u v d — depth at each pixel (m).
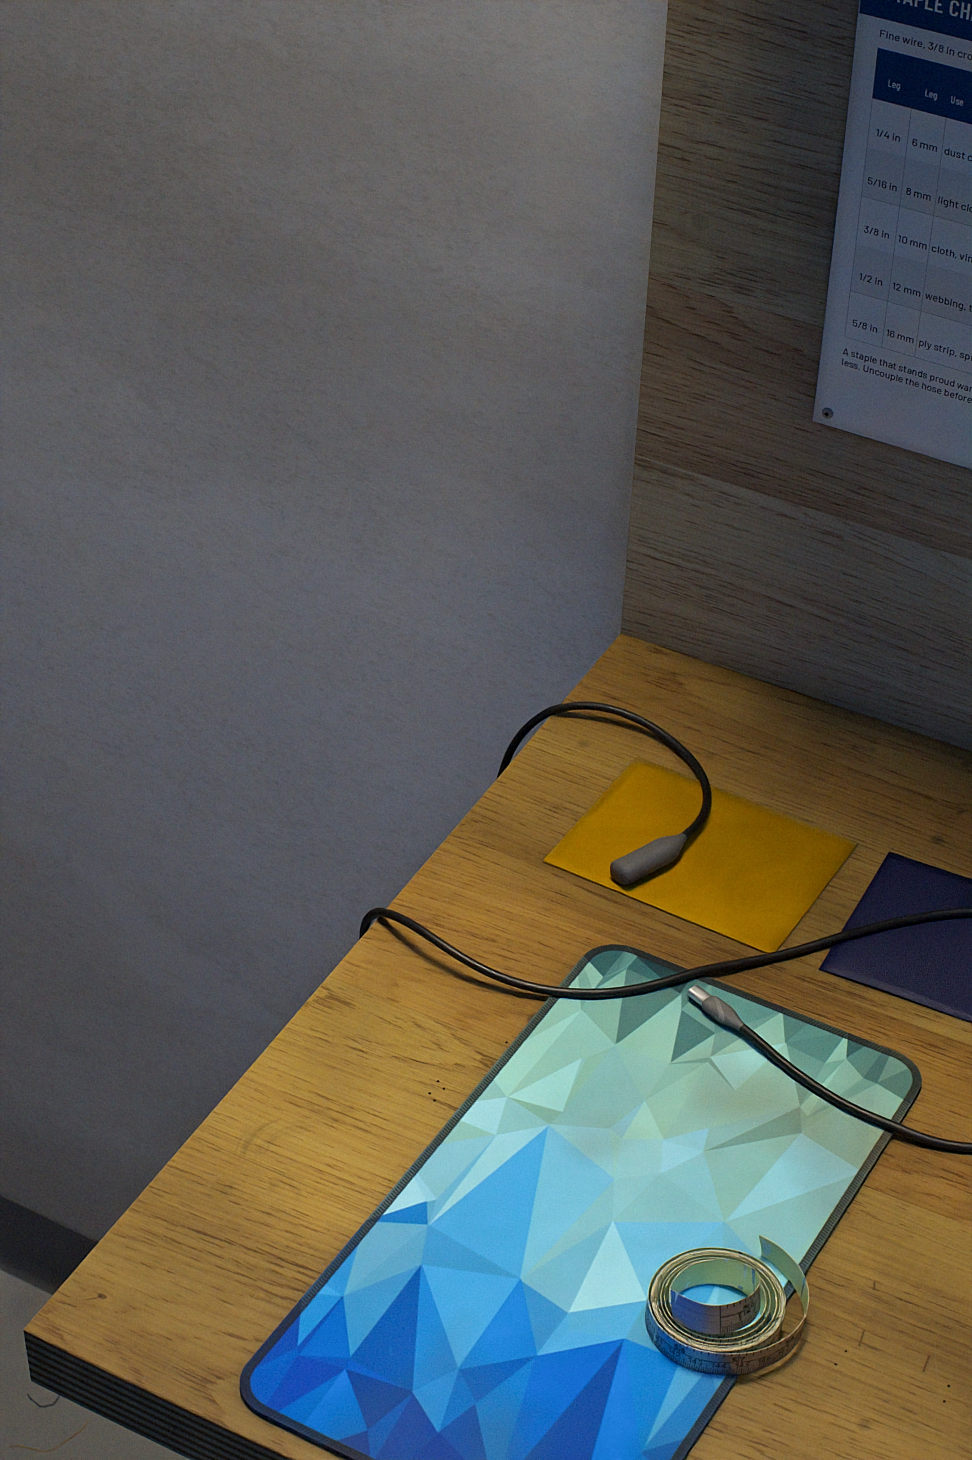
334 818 1.723
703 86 1.271
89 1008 1.976
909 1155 1.177
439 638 1.589
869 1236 1.138
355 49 1.384
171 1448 1.082
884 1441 1.047
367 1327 1.089
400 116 1.394
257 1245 1.128
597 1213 1.143
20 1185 2.167
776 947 1.284
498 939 1.288
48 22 1.476
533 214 1.387
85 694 1.779
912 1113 1.198
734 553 1.420
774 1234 1.134
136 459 1.633
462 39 1.348
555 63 1.328
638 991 1.252
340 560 1.594
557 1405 1.058
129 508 1.660
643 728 1.423
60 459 1.667
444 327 1.458
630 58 1.305
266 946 1.830
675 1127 1.185
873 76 1.218
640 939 1.290
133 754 1.788
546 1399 1.060
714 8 1.244
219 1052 1.924
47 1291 2.230
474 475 1.506
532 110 1.351
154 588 1.689
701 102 1.277
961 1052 1.230
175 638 1.704
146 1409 1.073
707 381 1.368
